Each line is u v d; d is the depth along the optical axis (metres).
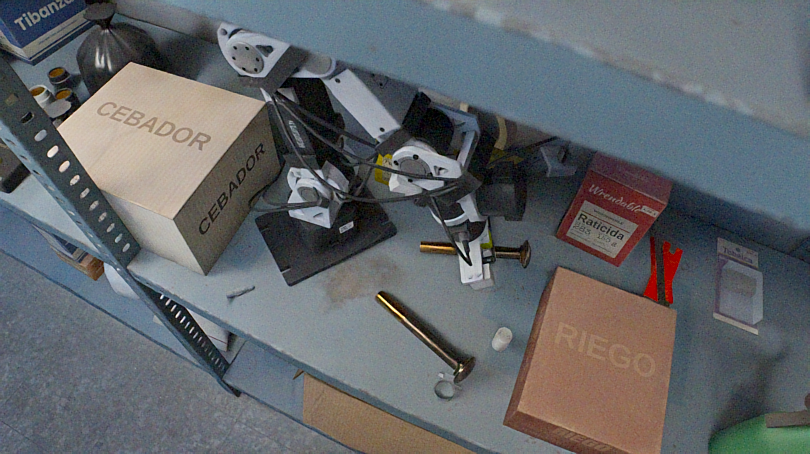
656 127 0.158
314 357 0.622
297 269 0.681
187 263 0.663
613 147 0.172
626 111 0.159
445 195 0.515
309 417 1.012
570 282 0.616
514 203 0.518
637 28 0.158
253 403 1.237
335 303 0.667
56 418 1.170
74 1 0.934
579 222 0.698
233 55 0.449
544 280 0.706
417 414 0.590
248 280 0.677
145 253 0.689
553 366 0.553
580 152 0.830
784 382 0.633
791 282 0.728
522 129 0.848
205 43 0.973
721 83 0.144
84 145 0.614
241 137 0.646
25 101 0.445
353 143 0.833
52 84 0.843
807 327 0.684
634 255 0.740
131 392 1.224
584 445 0.539
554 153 0.562
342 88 0.453
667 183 0.612
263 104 0.672
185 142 0.626
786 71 0.152
